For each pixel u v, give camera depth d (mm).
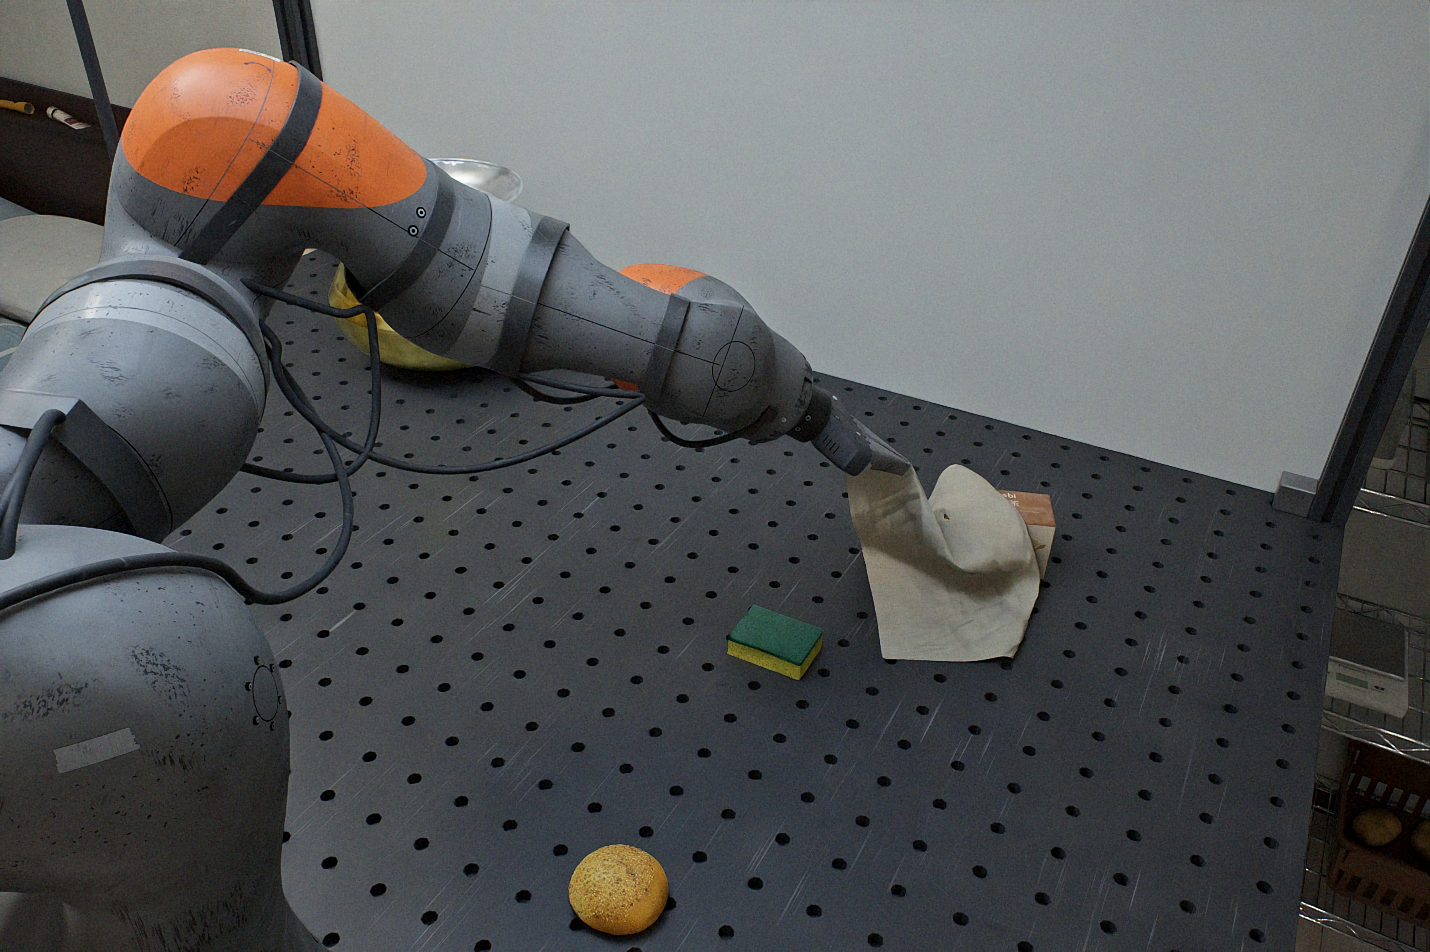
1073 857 928
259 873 588
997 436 1493
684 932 859
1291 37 1161
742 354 939
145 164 747
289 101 756
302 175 764
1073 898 895
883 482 1183
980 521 1200
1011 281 1427
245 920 594
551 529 1289
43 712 474
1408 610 1799
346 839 922
